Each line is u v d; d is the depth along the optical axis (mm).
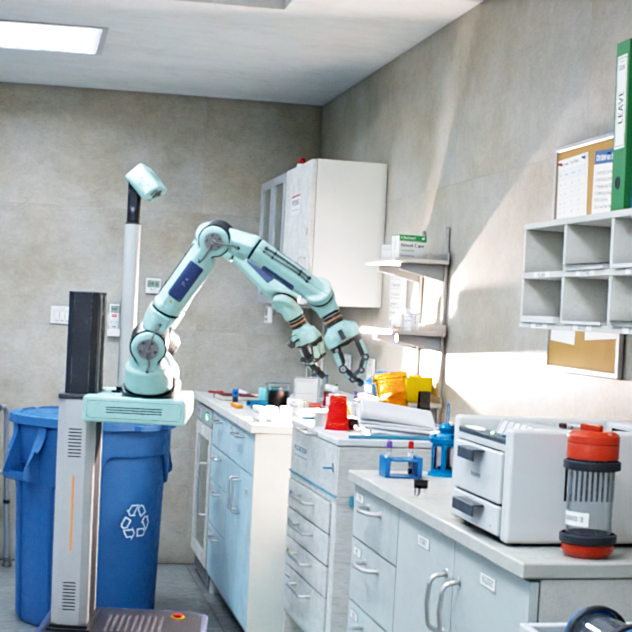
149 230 7038
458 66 4870
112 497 5497
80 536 4427
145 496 5602
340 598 4014
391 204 5710
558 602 2479
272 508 5213
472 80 4704
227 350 7131
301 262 5865
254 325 7157
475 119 4653
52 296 6946
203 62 6083
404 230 5490
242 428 5515
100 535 5487
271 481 5210
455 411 4723
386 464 3665
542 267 3262
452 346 4793
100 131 6977
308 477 4362
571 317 3010
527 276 3226
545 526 2639
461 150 4794
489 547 2638
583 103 3721
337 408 4226
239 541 5460
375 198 5782
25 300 6919
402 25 5094
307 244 5755
